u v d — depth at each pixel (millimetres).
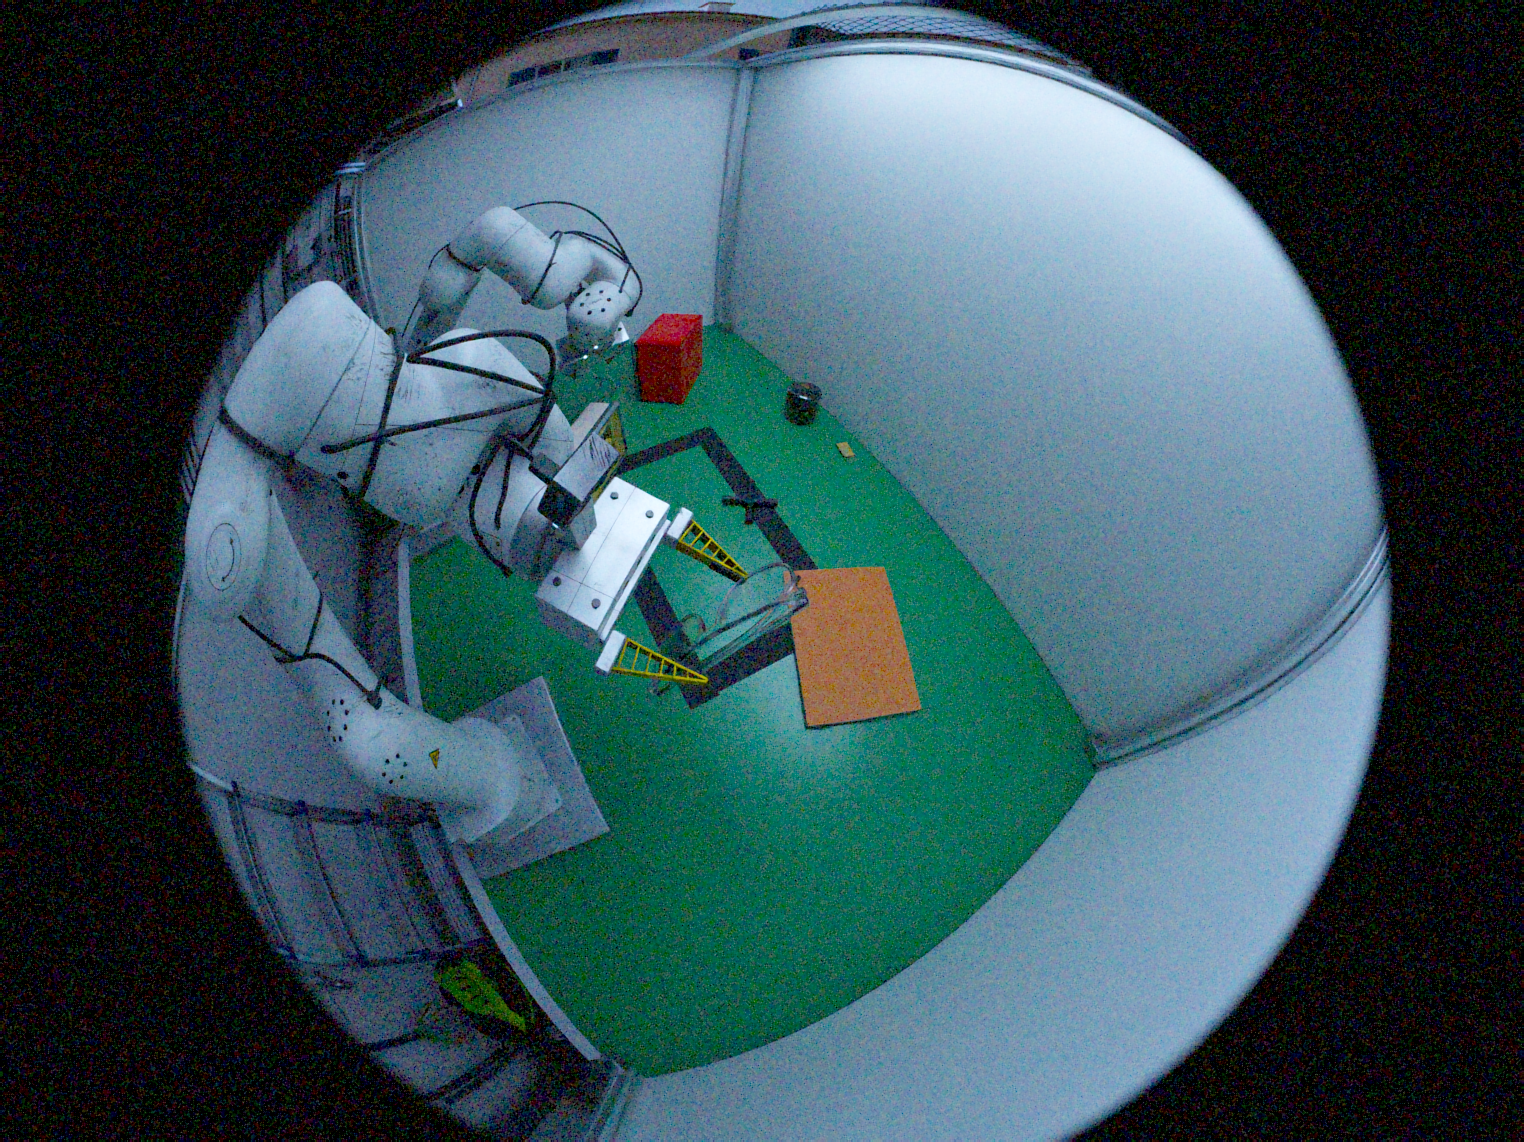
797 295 670
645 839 399
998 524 552
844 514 652
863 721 496
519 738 393
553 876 355
